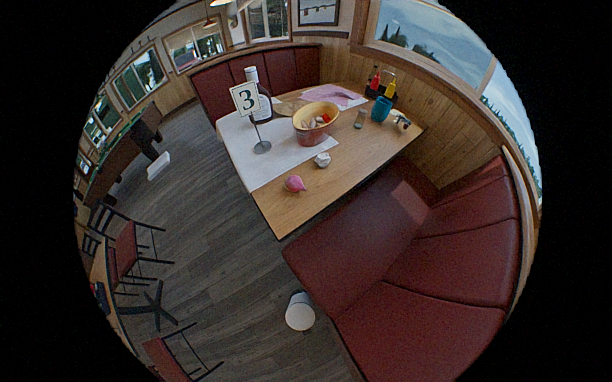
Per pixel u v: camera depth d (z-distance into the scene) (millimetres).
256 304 784
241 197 1183
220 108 784
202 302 737
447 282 211
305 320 549
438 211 535
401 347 151
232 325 684
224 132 498
